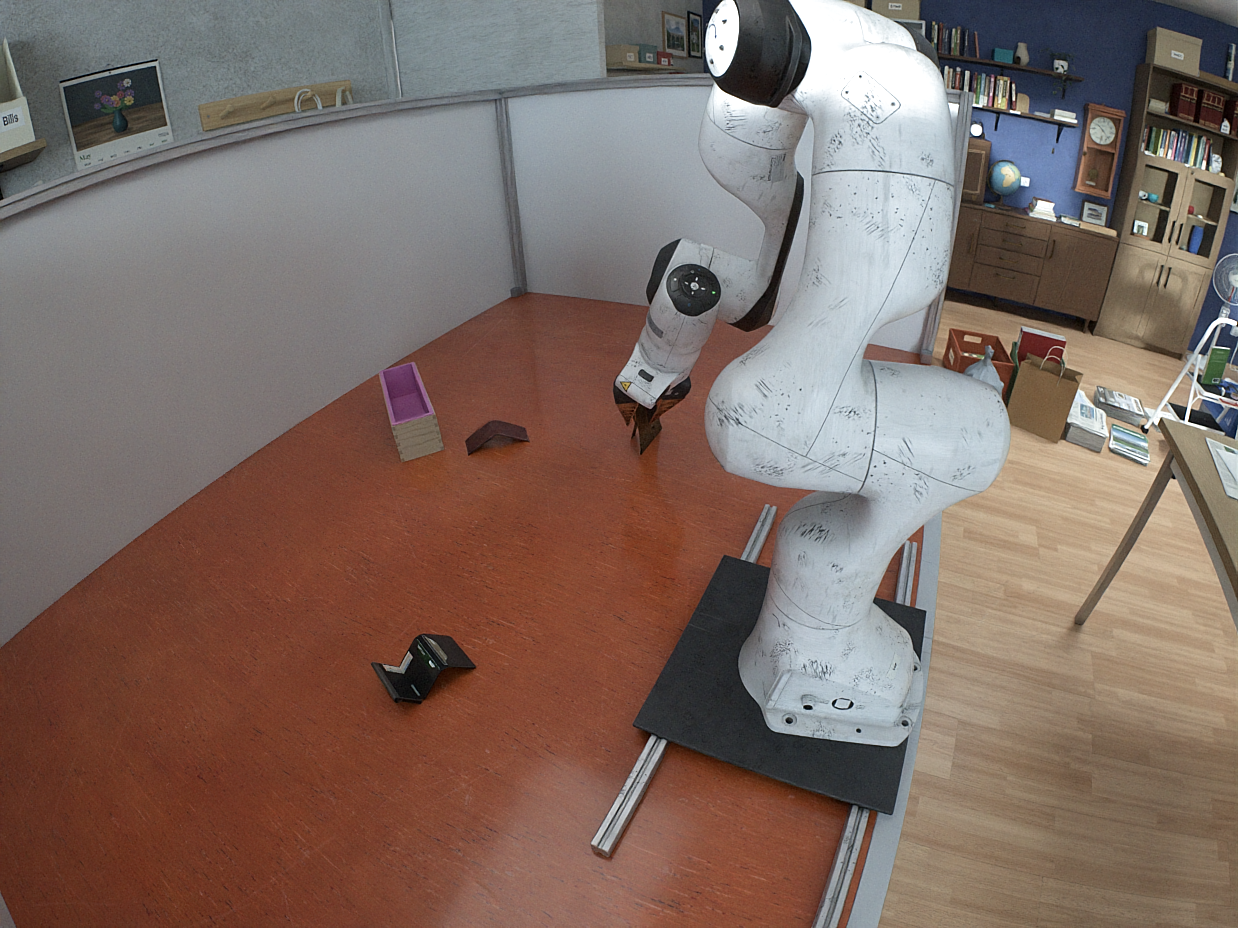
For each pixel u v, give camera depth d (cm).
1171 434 105.4
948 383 39.1
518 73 162.2
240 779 53.1
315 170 107.9
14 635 73.3
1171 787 96.0
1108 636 140.6
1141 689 122.5
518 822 51.5
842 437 39.7
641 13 310.9
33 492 69.0
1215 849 77.6
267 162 96.9
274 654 69.0
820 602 49.1
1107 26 245.5
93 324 74.3
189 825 47.2
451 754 58.1
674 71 369.9
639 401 79.3
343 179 115.2
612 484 98.6
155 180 77.2
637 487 97.6
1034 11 268.4
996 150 337.6
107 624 71.1
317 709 62.2
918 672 59.5
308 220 110.5
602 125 144.5
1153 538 172.0
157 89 110.5
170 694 61.8
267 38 133.2
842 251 36.6
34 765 48.4
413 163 132.3
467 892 45.1
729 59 38.3
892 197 33.5
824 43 35.1
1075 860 90.0
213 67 122.5
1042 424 232.4
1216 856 76.0
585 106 143.3
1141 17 227.6
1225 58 204.8
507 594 78.6
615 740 59.5
